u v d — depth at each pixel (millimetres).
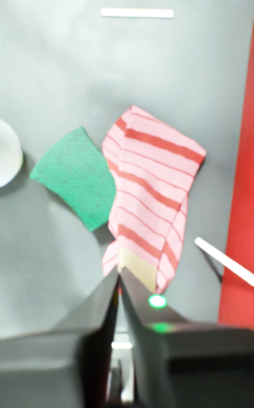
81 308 72
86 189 177
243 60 192
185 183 197
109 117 199
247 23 190
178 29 192
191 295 210
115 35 193
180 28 191
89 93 197
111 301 81
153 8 191
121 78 196
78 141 174
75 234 208
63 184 177
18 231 209
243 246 174
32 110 200
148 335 55
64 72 197
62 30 194
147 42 193
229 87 194
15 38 195
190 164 194
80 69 196
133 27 192
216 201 202
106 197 177
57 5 192
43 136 201
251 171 171
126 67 195
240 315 170
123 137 187
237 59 192
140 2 191
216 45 192
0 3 193
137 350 73
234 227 191
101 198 177
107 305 74
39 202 206
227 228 204
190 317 211
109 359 78
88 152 174
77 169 176
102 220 178
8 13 194
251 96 181
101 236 207
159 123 187
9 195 206
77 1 192
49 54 196
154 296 79
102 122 199
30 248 210
